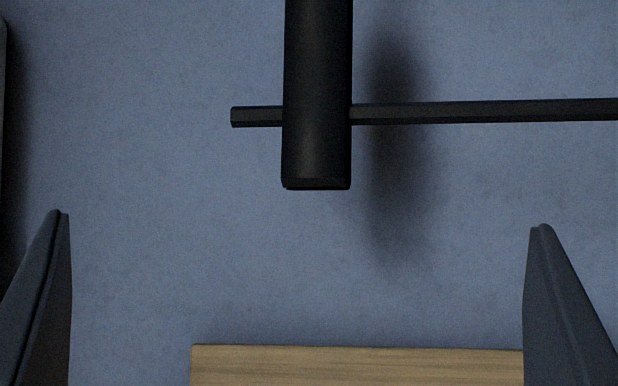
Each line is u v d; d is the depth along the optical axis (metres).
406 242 0.490
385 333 0.488
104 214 0.518
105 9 0.526
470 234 0.485
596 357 0.166
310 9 0.449
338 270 0.495
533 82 0.485
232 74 0.512
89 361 0.513
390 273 0.490
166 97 0.517
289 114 0.447
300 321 0.496
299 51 0.448
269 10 0.511
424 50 0.495
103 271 0.516
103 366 0.512
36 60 0.531
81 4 0.529
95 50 0.526
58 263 0.178
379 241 0.492
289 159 0.445
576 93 0.481
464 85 0.491
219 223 0.507
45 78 0.529
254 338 0.499
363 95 0.499
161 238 0.512
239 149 0.508
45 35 0.531
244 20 0.513
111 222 0.517
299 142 0.445
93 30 0.527
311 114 0.445
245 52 0.511
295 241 0.499
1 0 0.537
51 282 0.174
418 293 0.487
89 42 0.526
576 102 0.429
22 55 0.533
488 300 0.481
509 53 0.488
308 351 0.480
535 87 0.484
